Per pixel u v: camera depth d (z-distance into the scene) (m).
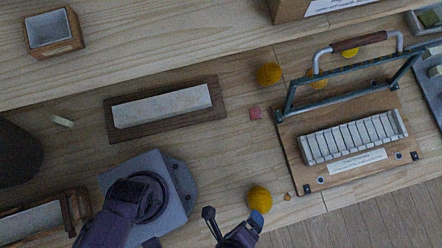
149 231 0.840
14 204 1.003
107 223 0.600
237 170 1.063
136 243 0.831
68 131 1.070
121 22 0.644
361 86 1.138
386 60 0.887
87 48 0.626
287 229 1.823
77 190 0.957
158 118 1.061
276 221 1.027
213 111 1.095
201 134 1.088
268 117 1.115
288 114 1.066
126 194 0.694
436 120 1.122
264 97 1.133
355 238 1.828
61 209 0.923
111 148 1.062
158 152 0.897
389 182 1.076
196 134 1.088
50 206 0.943
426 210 1.887
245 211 1.030
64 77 0.609
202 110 1.094
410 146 1.090
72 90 0.606
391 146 1.087
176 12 0.656
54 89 0.602
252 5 0.668
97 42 0.630
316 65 0.855
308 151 1.017
